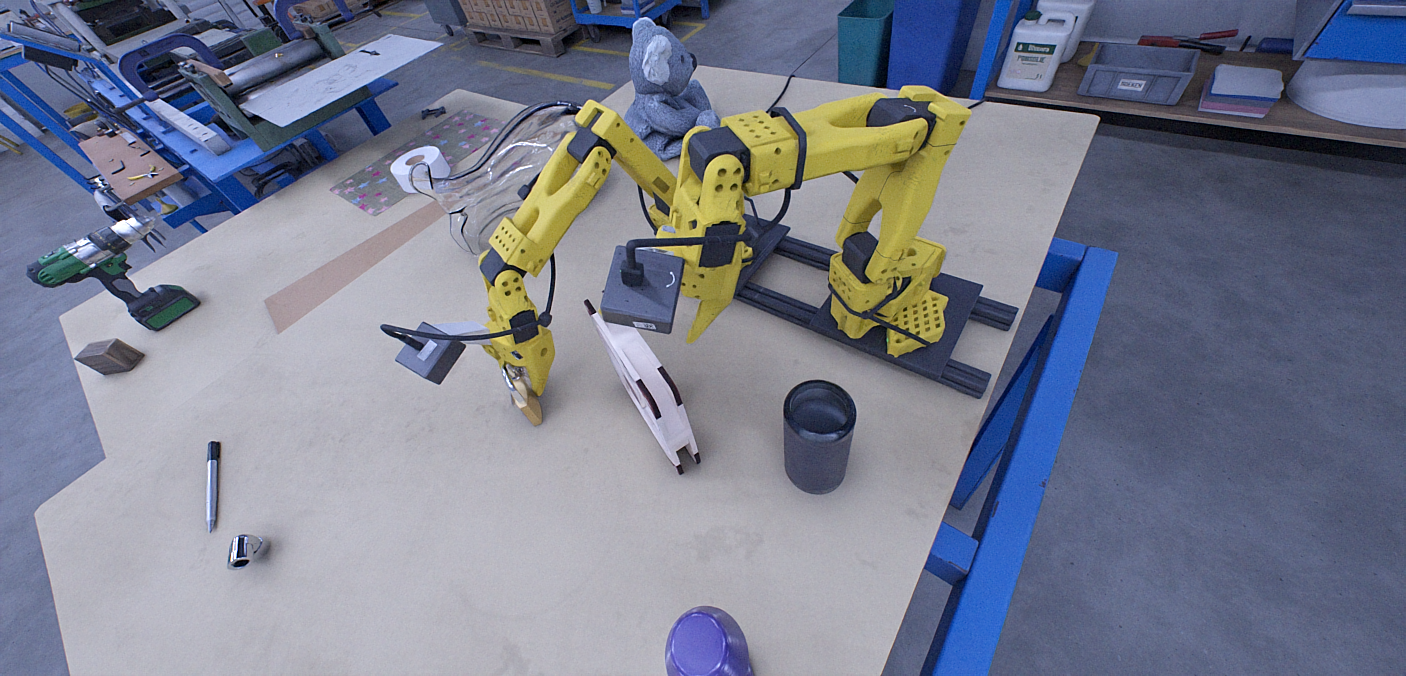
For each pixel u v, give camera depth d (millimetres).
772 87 958
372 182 1435
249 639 440
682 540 430
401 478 522
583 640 393
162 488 570
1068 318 676
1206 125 1957
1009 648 1012
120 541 532
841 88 907
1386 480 1087
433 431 556
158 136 1707
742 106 929
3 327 2580
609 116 410
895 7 2135
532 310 447
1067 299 706
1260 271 1484
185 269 1296
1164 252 1591
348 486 527
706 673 230
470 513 482
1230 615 986
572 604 412
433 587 441
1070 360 635
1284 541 1048
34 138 2874
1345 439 1153
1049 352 650
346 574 464
